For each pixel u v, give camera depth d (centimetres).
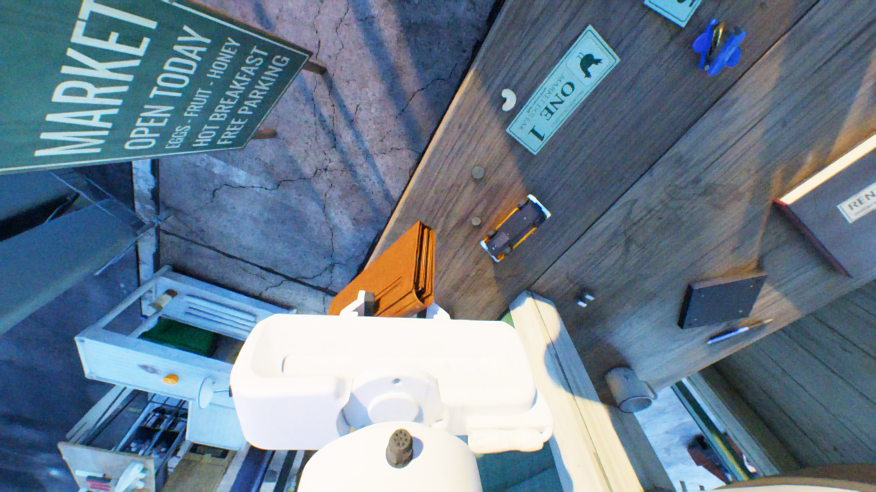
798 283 60.9
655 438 316.6
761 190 48.7
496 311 66.4
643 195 49.3
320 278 183.1
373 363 18.4
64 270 113.0
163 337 186.6
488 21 108.0
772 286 61.4
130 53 58.3
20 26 44.0
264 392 14.7
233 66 79.8
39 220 128.9
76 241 119.5
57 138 61.9
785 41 36.8
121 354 142.3
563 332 56.6
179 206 153.8
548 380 46.9
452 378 17.9
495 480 50.6
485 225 53.0
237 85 86.9
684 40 36.9
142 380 156.2
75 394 268.4
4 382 256.9
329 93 122.2
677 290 62.3
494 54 37.8
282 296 192.5
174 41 62.6
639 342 72.8
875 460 117.0
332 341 19.3
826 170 45.9
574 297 63.3
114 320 207.5
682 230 53.4
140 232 139.2
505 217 52.0
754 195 49.3
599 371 80.4
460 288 62.3
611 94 40.5
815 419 133.7
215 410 188.7
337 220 158.2
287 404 15.1
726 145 44.4
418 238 28.3
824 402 133.4
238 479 285.6
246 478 288.9
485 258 57.5
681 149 44.7
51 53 49.4
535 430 17.0
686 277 60.1
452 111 41.9
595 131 43.4
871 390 124.0
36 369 244.6
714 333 70.6
